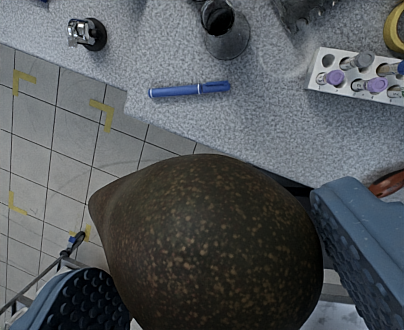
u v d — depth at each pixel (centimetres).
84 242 175.0
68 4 48.8
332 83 25.6
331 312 40.7
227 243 5.8
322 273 6.6
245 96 36.3
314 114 35.2
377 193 34.6
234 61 35.1
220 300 5.6
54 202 168.6
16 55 139.2
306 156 37.3
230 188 6.7
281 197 7.0
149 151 141.8
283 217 6.4
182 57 36.3
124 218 7.5
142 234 6.6
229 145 39.1
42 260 190.0
